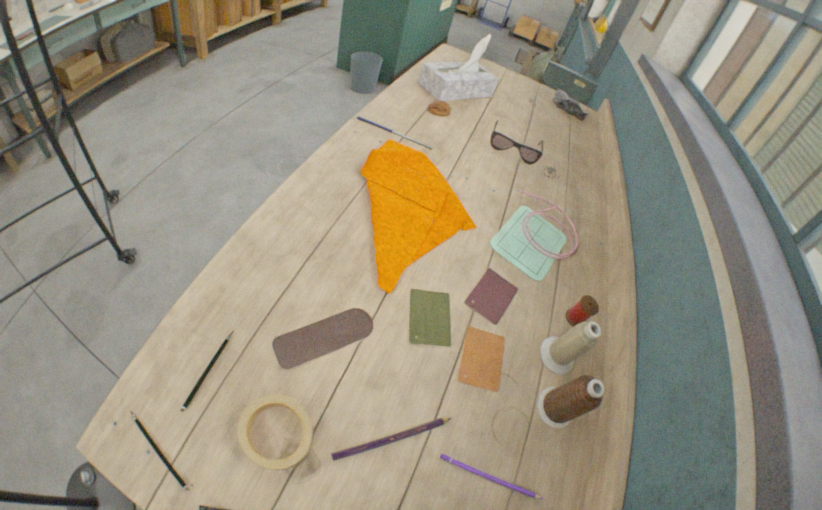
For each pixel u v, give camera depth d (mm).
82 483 774
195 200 1643
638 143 846
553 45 4355
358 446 425
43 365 966
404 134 860
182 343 454
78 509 714
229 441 396
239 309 509
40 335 1025
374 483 409
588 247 765
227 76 2402
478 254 677
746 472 222
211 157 1844
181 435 381
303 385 466
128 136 1817
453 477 432
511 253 693
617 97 1151
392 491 407
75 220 1388
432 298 593
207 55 2548
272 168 1886
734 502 216
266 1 3160
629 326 558
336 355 504
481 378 526
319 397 462
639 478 375
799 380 220
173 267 1403
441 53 1261
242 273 545
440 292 603
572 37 3188
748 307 297
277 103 2275
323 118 2258
